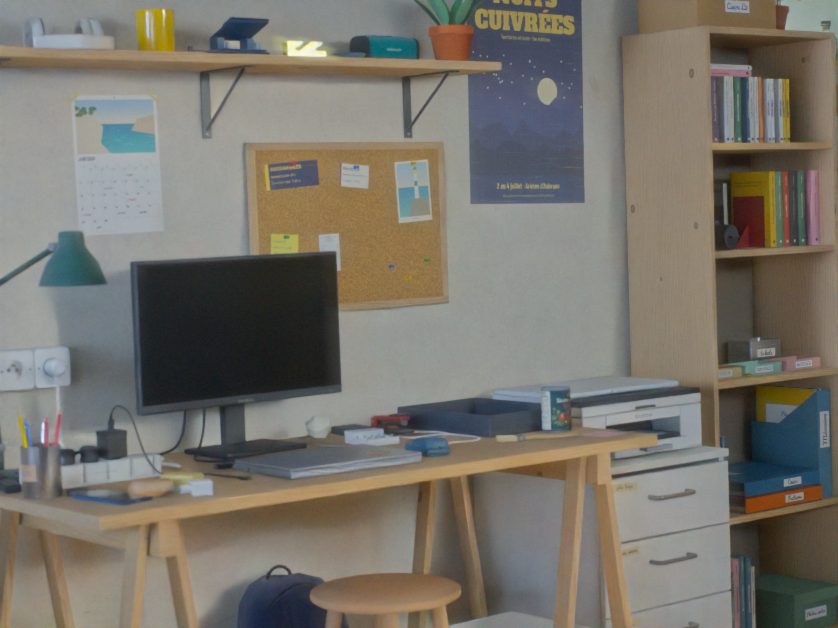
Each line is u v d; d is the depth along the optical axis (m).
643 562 4.393
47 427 3.503
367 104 4.454
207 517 4.195
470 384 4.682
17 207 3.880
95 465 3.623
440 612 3.924
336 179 4.381
